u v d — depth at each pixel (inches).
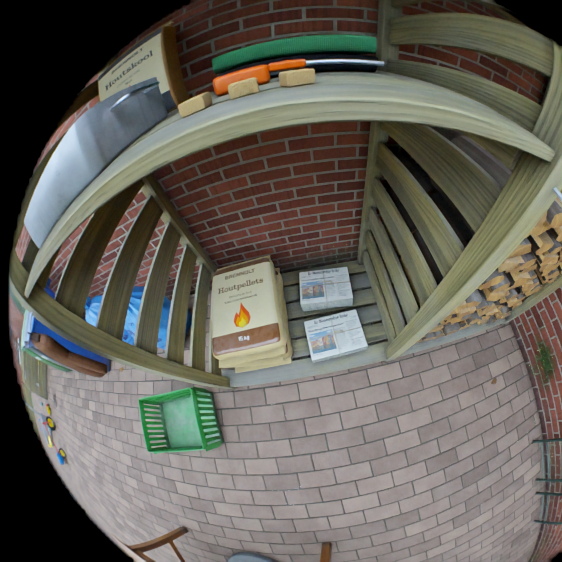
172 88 8.48
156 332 22.91
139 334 19.27
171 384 41.99
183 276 32.37
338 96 3.71
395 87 5.31
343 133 27.05
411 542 25.03
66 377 33.45
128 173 3.29
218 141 3.91
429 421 40.07
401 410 41.54
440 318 22.74
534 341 41.47
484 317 41.28
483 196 11.85
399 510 30.21
